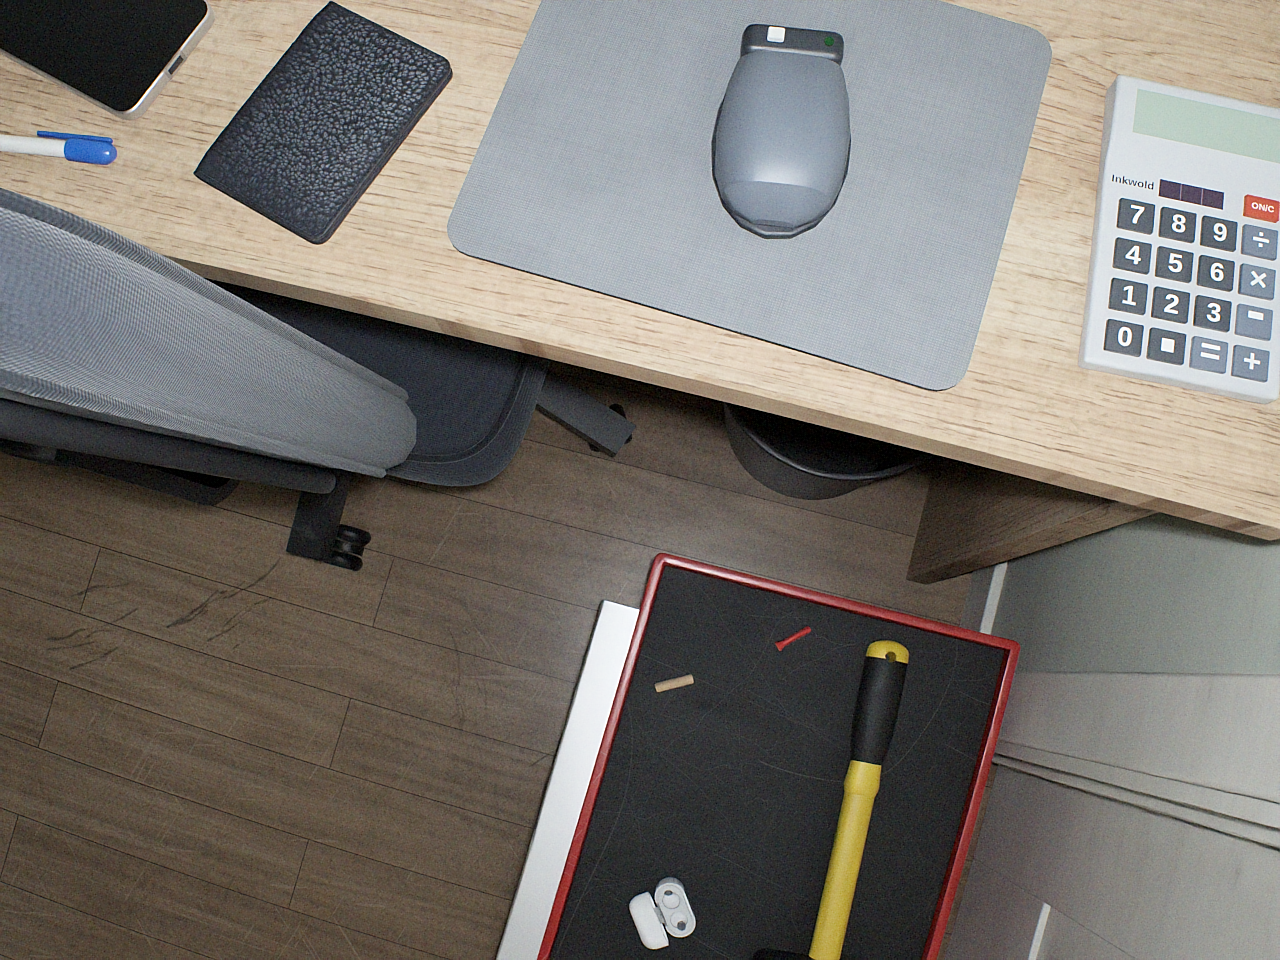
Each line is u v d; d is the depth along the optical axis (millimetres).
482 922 1138
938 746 872
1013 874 984
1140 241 461
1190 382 450
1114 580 790
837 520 1197
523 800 1160
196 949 1144
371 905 1146
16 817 1178
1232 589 600
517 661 1186
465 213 484
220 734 1185
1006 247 475
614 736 887
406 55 491
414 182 493
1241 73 486
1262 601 561
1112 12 494
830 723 879
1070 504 689
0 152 507
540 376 793
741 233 477
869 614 884
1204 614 627
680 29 496
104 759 1185
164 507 1233
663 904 826
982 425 462
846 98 464
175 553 1223
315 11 511
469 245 482
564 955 855
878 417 464
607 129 489
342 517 1222
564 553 1204
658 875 864
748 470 1190
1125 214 461
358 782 1170
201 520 1229
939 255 472
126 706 1195
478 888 1145
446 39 505
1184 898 663
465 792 1164
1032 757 851
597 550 1203
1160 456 456
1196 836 674
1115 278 456
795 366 470
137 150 503
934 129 482
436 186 492
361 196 489
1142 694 648
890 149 481
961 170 478
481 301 481
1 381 274
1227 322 450
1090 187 479
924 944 844
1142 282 457
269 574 1214
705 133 486
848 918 825
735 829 867
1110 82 487
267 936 1144
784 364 470
